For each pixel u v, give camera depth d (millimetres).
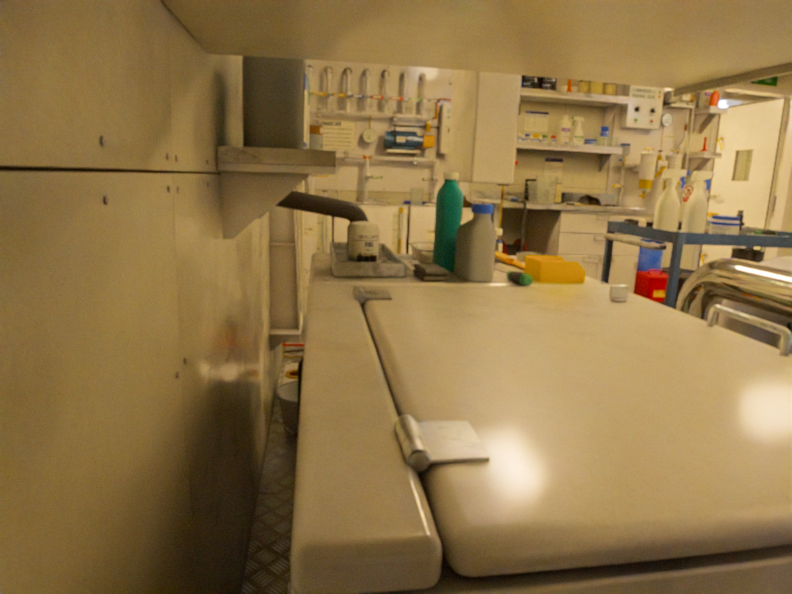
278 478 1877
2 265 315
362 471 430
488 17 650
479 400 580
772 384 656
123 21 506
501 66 924
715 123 4335
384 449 466
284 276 2221
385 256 1542
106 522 477
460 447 467
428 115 3918
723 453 476
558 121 4158
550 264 1301
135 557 554
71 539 405
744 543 383
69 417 406
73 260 413
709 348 803
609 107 4119
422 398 580
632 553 368
